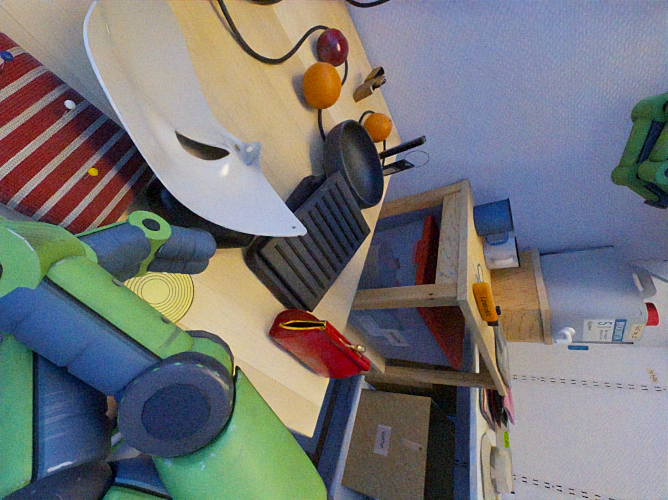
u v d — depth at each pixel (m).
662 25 0.441
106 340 0.053
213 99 0.252
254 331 0.257
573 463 0.947
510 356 1.253
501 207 0.651
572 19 0.462
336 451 1.360
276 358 0.274
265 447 0.065
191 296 0.198
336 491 0.892
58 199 0.133
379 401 1.022
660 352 1.019
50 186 0.130
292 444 0.074
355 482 0.895
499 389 0.758
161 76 0.204
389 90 0.618
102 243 0.085
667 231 0.690
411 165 0.458
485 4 0.476
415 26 0.523
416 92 0.606
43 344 0.050
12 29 0.152
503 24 0.489
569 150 0.612
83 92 0.174
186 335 0.066
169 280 0.187
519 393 1.148
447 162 0.708
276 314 0.282
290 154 0.331
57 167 0.133
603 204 0.682
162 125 0.184
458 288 0.514
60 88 0.138
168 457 0.059
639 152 0.166
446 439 1.125
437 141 0.674
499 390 0.763
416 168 0.744
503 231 0.671
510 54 0.517
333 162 0.338
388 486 0.844
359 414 1.028
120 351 0.054
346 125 0.379
